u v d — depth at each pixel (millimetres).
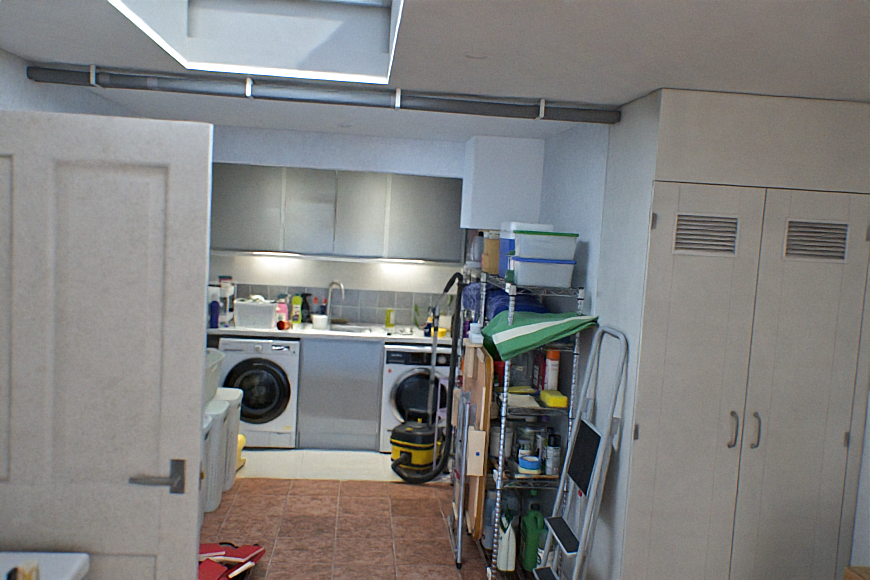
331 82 3190
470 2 1942
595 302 3564
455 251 6171
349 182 6046
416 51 2526
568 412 3647
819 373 3053
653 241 2944
